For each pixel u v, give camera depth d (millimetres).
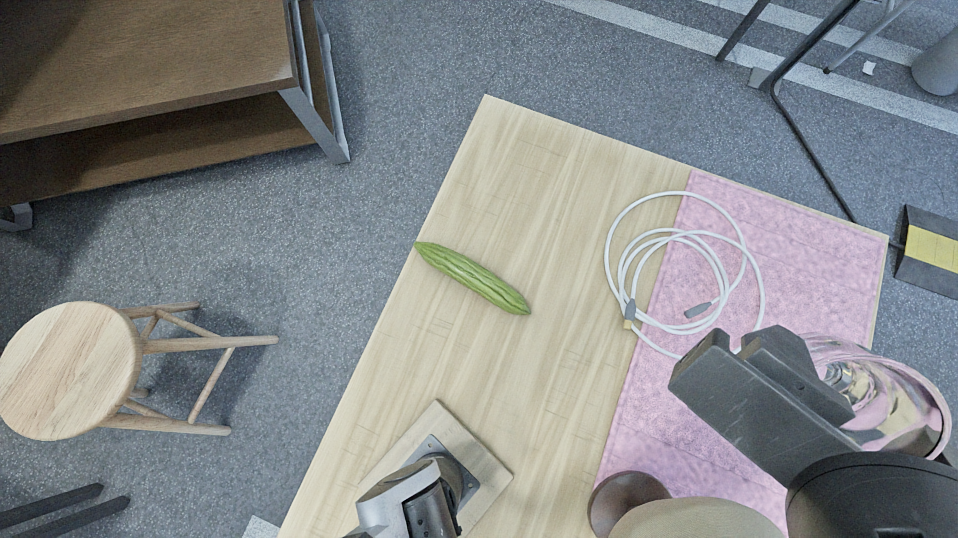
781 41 1562
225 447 1190
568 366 525
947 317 1297
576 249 565
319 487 488
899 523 94
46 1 1046
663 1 1607
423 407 512
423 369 523
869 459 115
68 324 834
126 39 1018
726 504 339
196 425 1074
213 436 1197
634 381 517
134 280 1314
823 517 108
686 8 1599
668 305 541
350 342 1268
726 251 561
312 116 1146
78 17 1034
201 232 1356
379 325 537
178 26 1028
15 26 1026
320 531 476
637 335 535
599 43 1555
